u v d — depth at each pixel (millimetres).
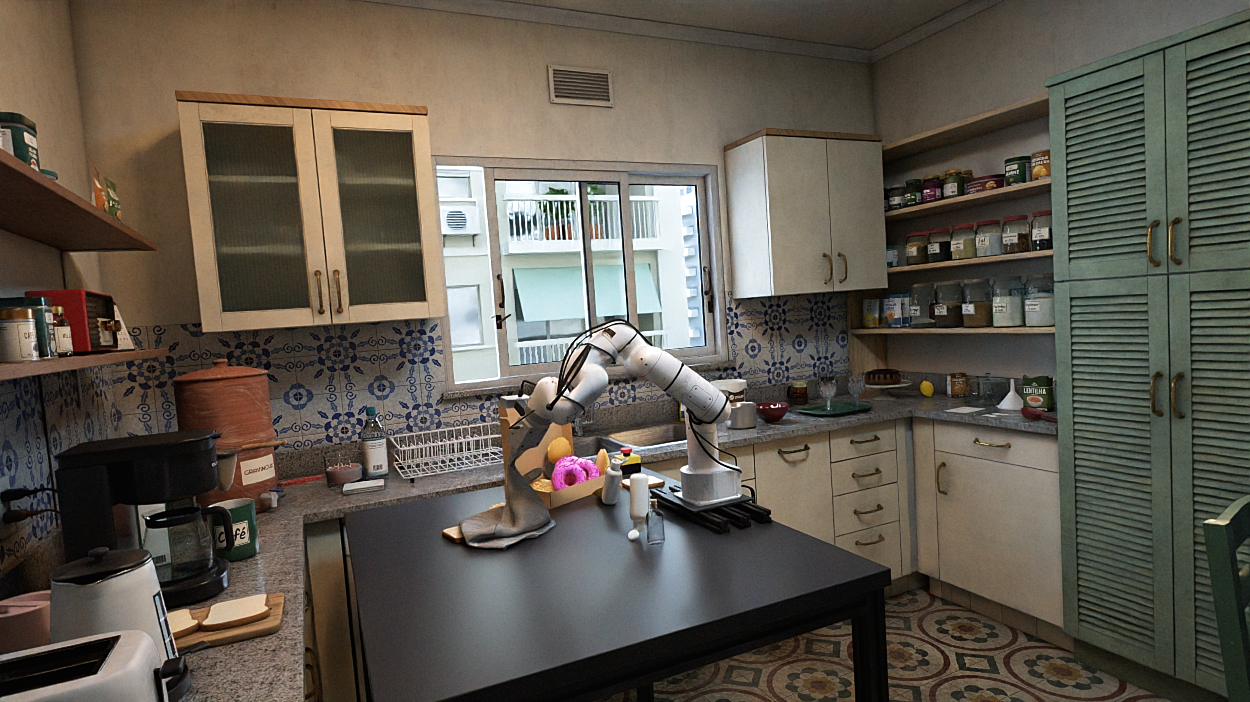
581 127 3006
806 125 3541
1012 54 3003
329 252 2281
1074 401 2418
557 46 2947
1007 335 3134
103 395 2173
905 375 3675
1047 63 2870
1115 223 2245
